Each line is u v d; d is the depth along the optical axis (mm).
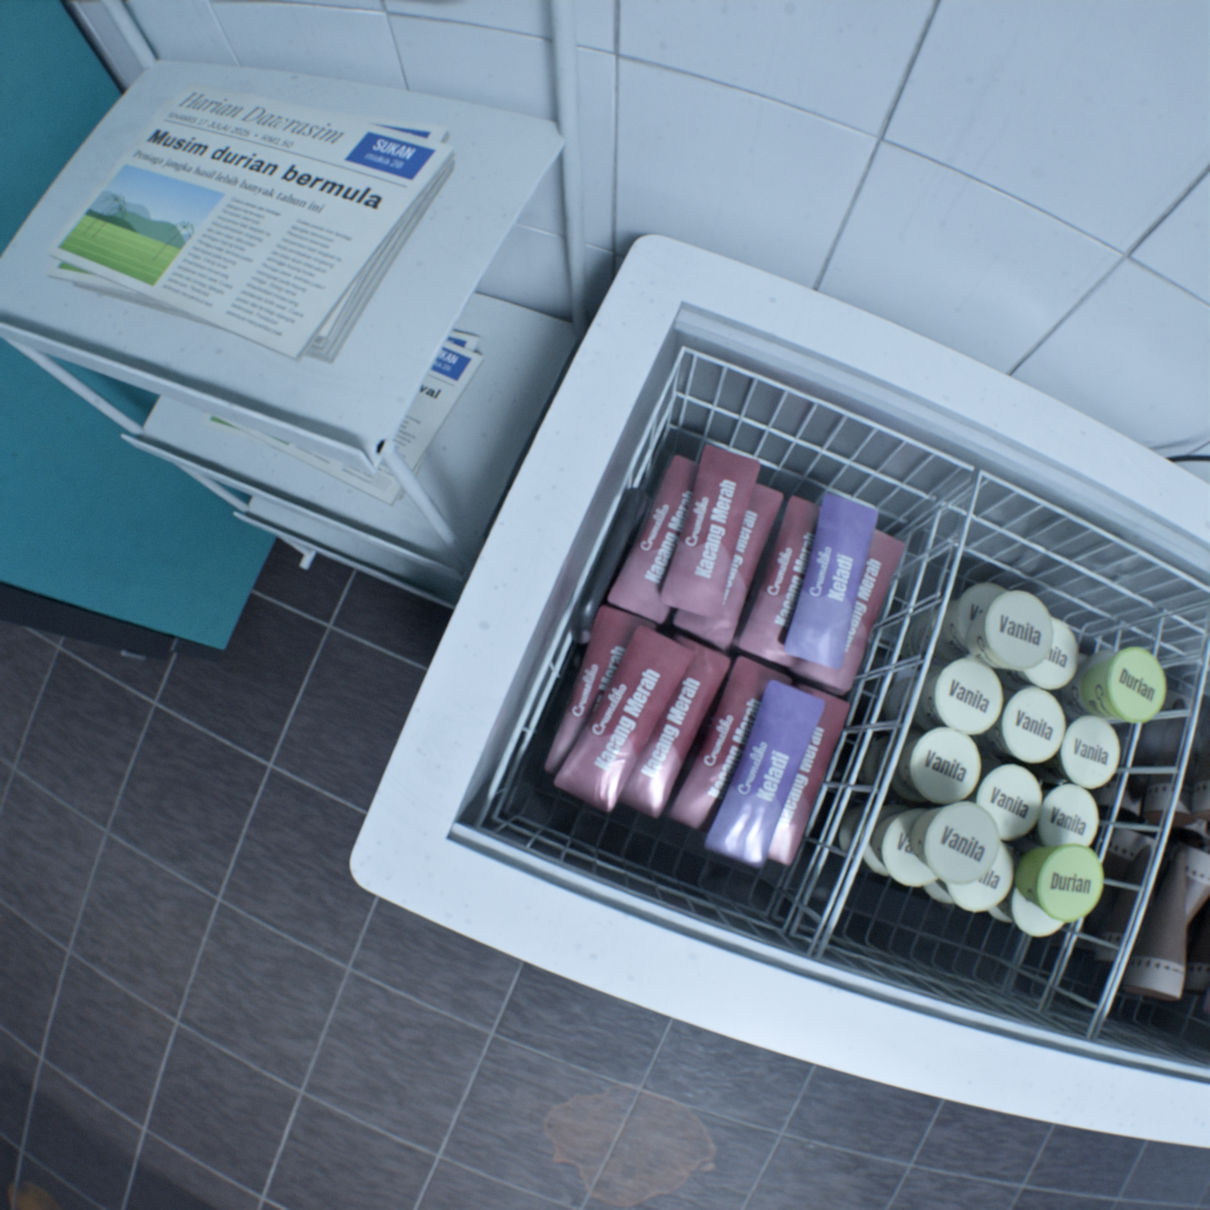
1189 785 661
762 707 670
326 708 1383
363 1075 1255
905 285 591
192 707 1379
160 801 1344
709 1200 1214
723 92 468
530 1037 1276
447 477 816
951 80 381
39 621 842
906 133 438
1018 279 521
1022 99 368
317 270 460
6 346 632
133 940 1290
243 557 1308
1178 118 319
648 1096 1256
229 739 1369
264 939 1300
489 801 587
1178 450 606
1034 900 585
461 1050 1269
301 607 1418
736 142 512
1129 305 483
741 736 678
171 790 1348
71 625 910
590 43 461
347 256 462
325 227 467
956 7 329
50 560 826
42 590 828
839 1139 1238
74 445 797
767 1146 1236
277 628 1410
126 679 1387
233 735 1371
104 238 469
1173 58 286
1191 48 273
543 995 1291
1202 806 613
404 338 499
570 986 1295
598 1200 1213
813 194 535
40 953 1275
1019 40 330
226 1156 1209
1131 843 698
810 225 570
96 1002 1261
